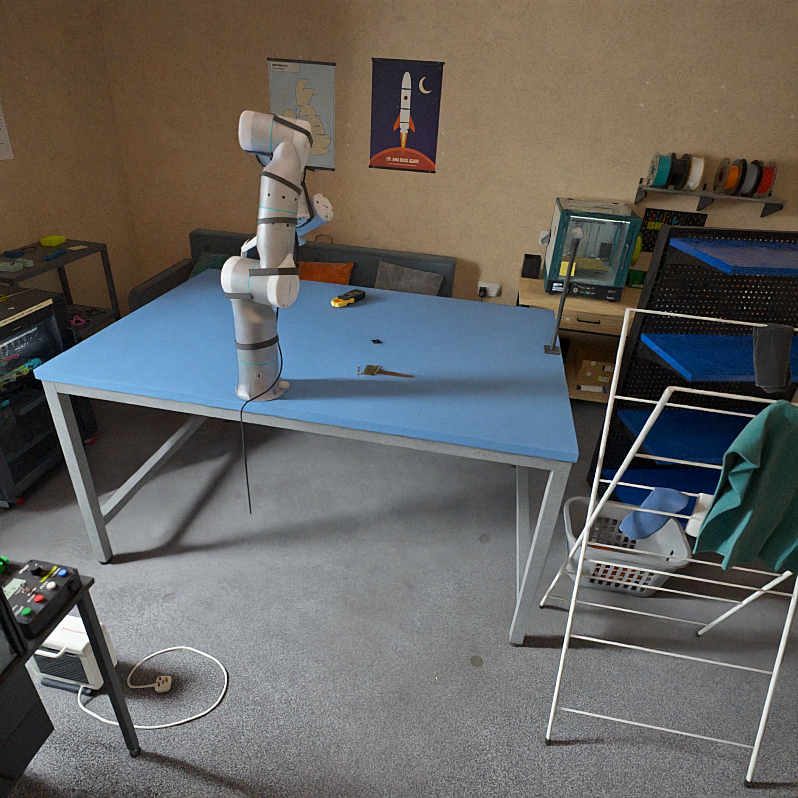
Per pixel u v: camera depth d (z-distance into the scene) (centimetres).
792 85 289.7
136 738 160.9
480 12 298.5
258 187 366.7
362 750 168.8
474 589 226.2
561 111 314.5
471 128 327.0
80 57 324.2
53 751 162.4
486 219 350.9
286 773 161.7
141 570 223.2
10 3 274.7
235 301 157.5
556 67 304.6
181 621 203.9
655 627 215.6
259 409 169.9
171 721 172.4
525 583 187.2
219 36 326.7
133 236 396.9
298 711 177.9
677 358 221.6
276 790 157.6
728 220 326.5
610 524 243.3
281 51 324.8
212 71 336.8
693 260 208.4
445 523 259.3
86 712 172.9
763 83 291.5
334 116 336.7
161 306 232.7
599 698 188.5
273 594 217.4
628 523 166.8
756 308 243.3
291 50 323.6
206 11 321.4
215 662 190.7
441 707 182.2
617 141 316.8
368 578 227.6
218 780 158.9
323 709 179.0
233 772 161.0
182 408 176.5
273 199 145.5
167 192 379.6
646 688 192.8
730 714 186.4
